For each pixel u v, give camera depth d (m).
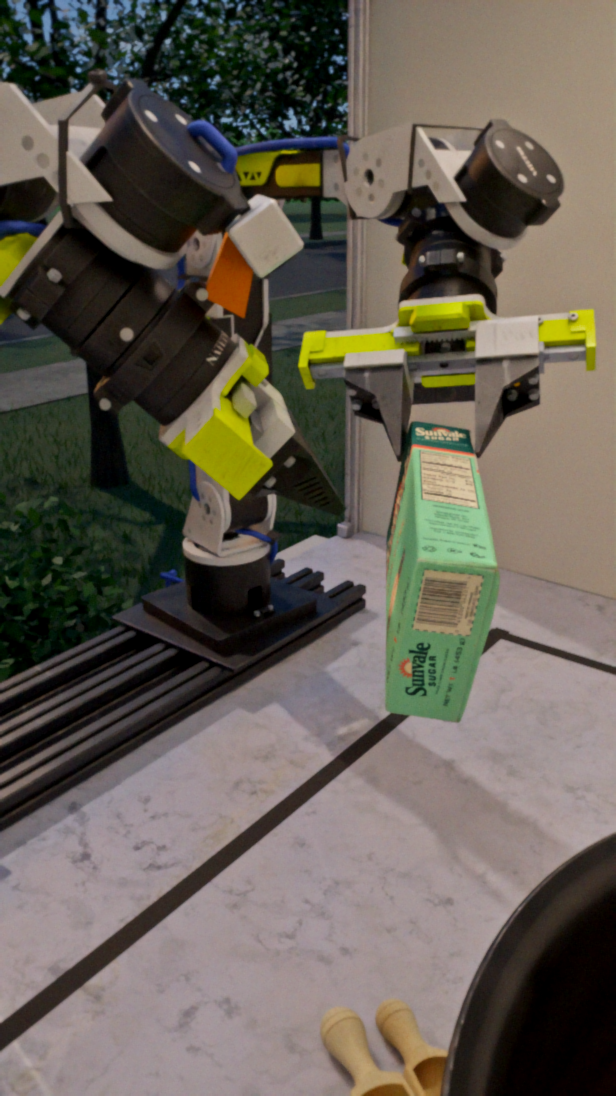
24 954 0.601
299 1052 0.532
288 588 1.023
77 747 0.775
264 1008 0.562
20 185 0.411
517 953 0.277
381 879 0.668
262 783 0.776
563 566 1.137
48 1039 0.539
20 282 0.403
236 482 0.379
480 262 0.586
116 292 0.407
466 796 0.758
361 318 1.202
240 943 0.611
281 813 0.739
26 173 0.377
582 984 0.306
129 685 0.886
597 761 0.801
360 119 1.097
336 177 0.653
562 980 0.294
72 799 0.756
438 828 0.720
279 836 0.713
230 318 0.835
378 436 1.255
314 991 0.574
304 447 0.438
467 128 0.602
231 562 0.935
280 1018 0.555
